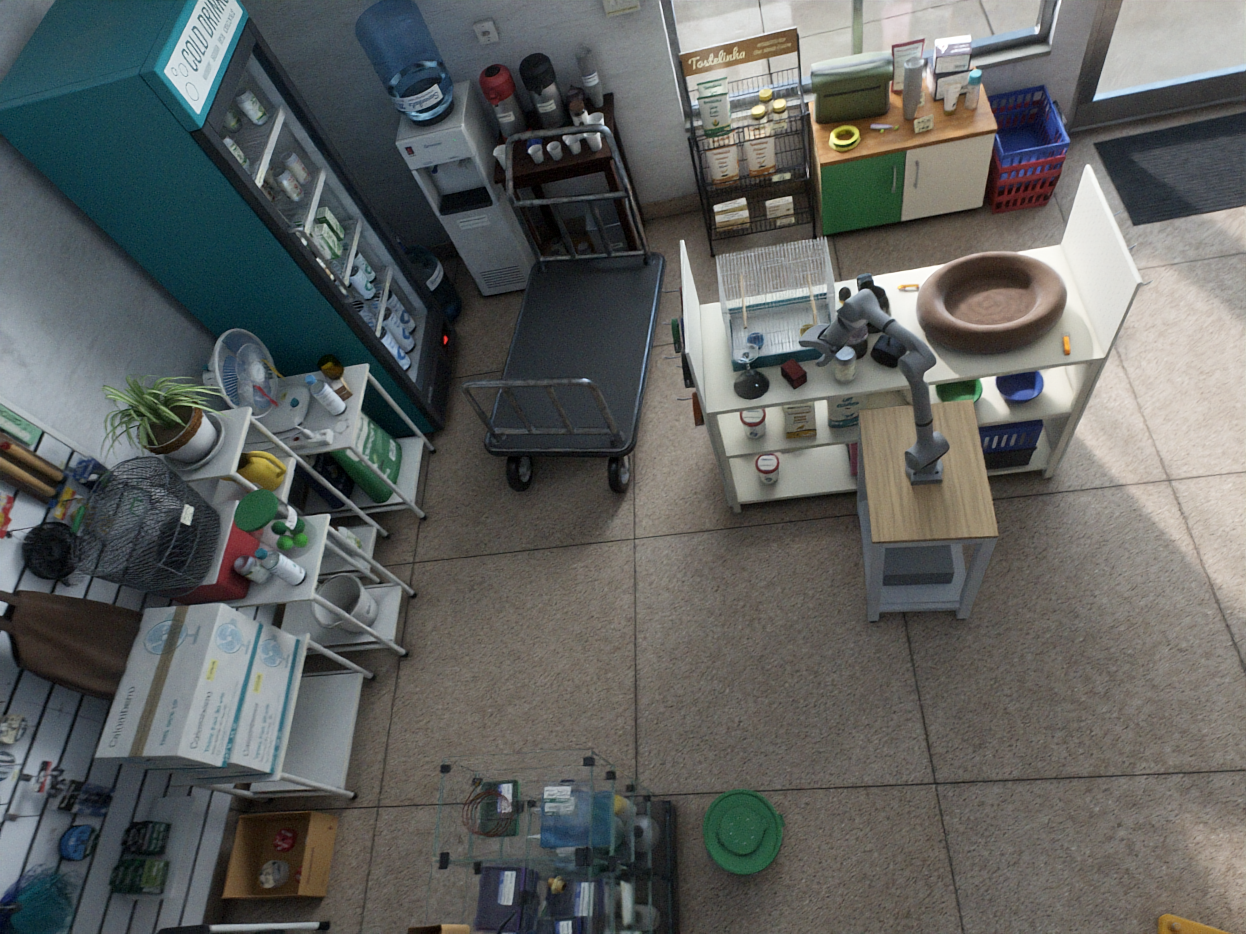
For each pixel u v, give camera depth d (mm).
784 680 2841
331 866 2893
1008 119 3653
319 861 2836
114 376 2728
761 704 2819
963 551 2920
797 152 3851
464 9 3245
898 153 3357
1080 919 2305
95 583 2532
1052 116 3446
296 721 3083
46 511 2411
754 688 2852
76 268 2631
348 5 3228
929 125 3322
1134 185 3551
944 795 2544
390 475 3472
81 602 2314
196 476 2614
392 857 2857
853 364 2447
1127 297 2158
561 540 3345
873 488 2356
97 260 2718
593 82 3410
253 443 3128
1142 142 3659
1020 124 3727
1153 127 3695
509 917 1694
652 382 3647
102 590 2554
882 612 2879
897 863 2481
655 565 3185
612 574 3210
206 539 2623
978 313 2481
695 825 2673
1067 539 2853
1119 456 2959
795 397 2543
